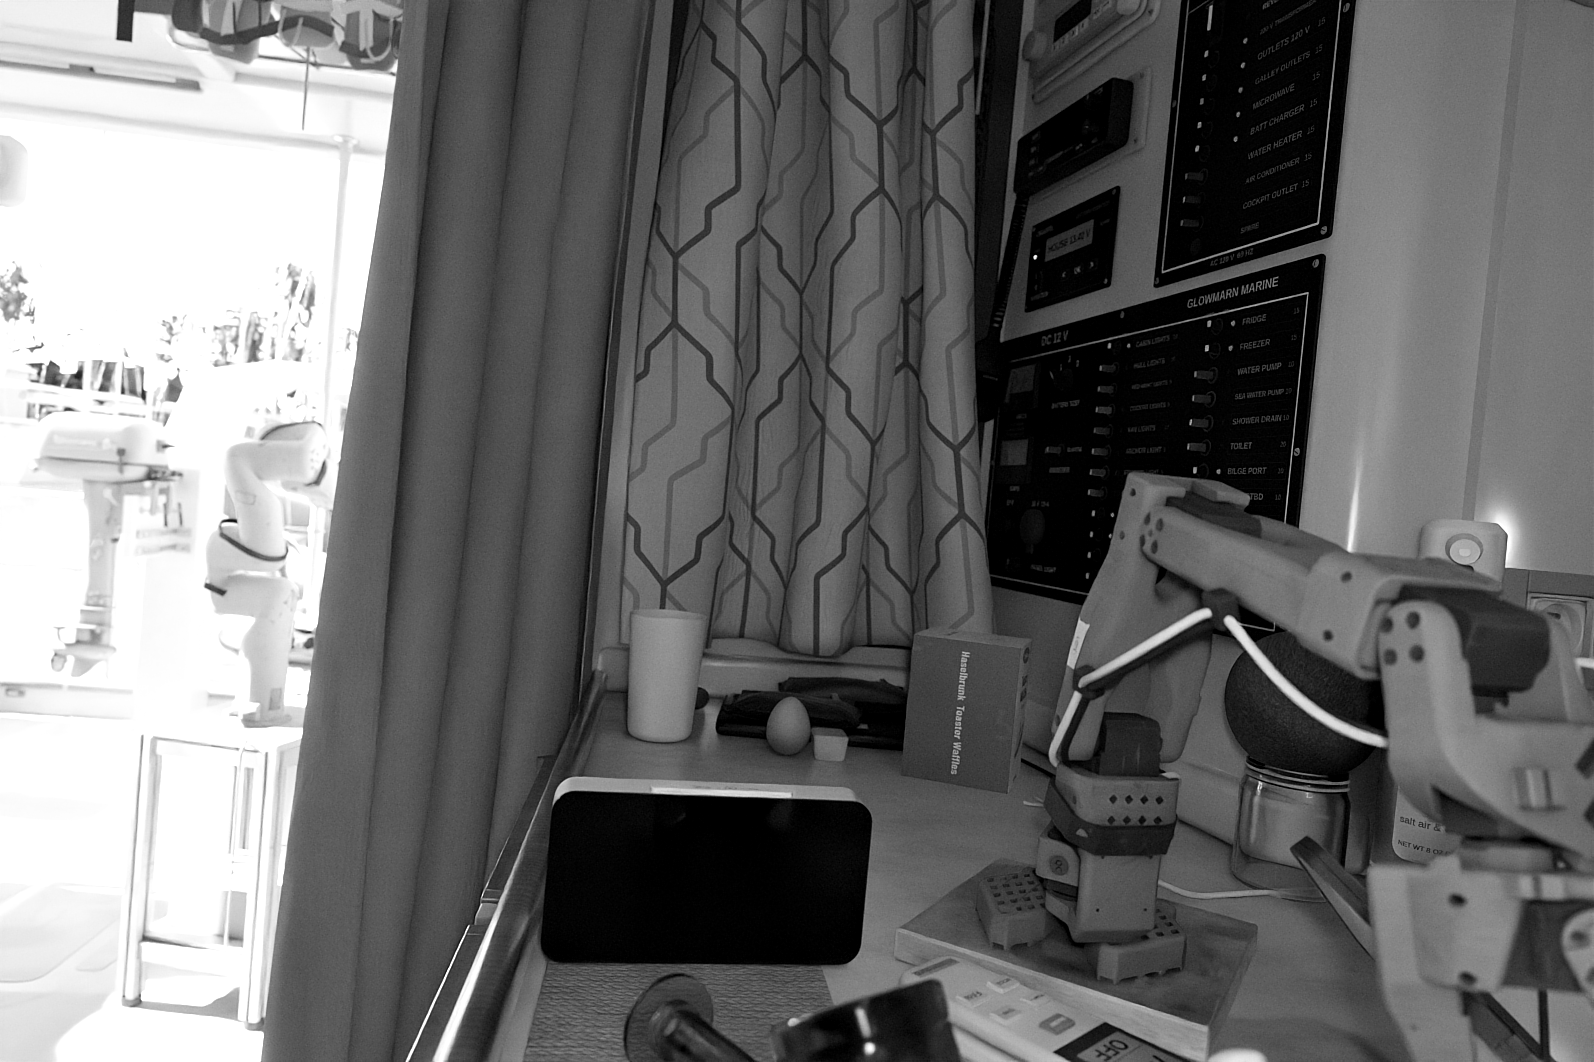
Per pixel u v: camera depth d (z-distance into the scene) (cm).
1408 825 61.8
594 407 104.2
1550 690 31.1
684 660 96.6
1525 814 28.9
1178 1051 46.8
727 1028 45.4
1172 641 39.8
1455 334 74.8
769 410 120.1
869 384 110.9
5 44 282.4
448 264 100.9
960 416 109.4
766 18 107.2
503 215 104.1
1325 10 79.2
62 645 392.9
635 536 103.9
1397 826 62.4
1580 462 75.1
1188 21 95.9
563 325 102.3
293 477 218.2
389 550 100.1
